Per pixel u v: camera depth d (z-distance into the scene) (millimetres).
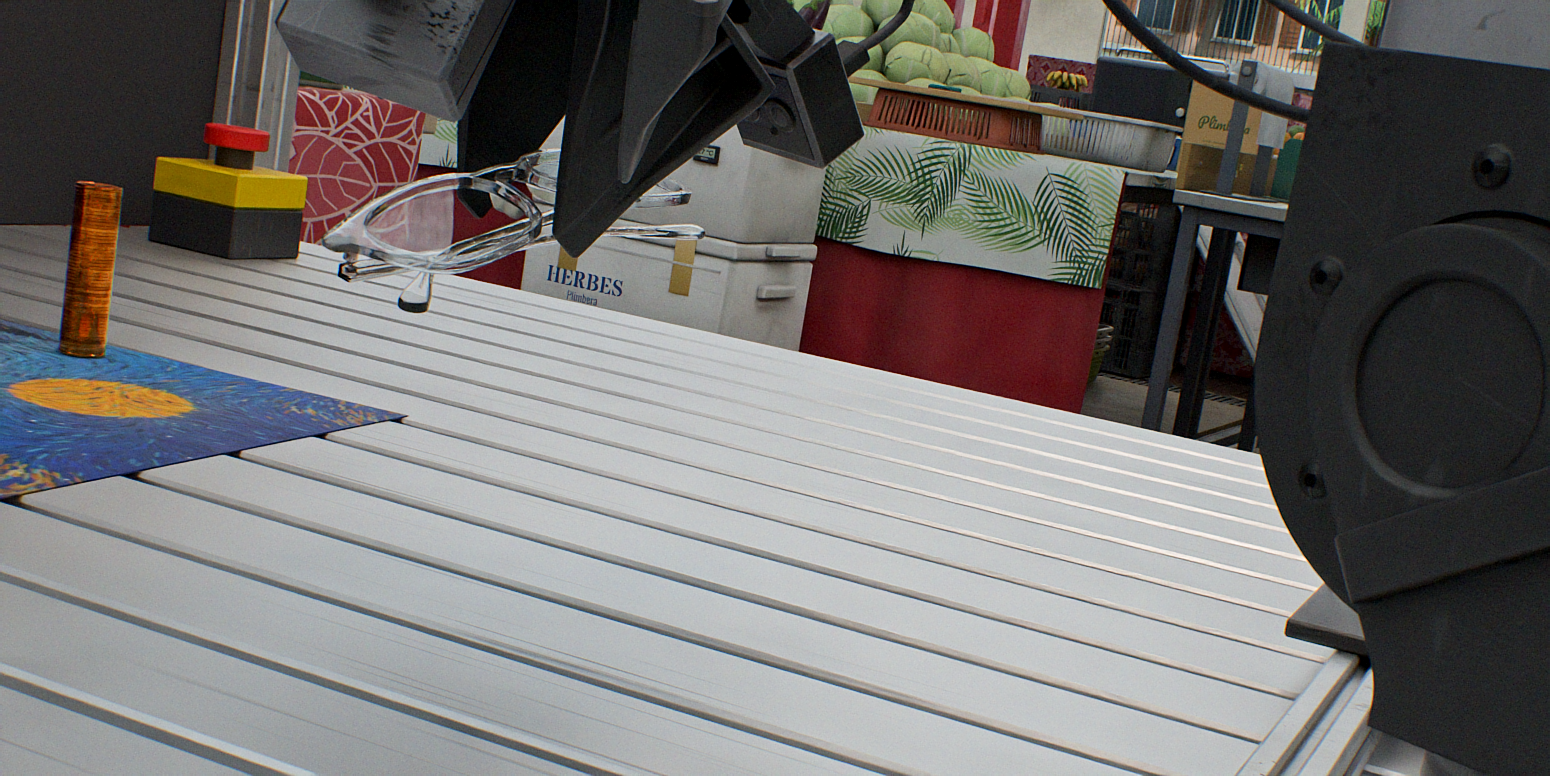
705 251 3990
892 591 673
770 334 4160
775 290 4093
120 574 542
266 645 502
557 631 556
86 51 1247
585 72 570
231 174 1220
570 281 4149
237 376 848
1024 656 610
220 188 1224
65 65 1233
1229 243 5121
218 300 1056
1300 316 239
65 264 1094
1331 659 586
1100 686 591
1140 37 626
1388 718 219
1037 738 535
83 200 821
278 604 538
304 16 440
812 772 475
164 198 1242
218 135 1239
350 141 1875
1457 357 215
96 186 823
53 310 941
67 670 461
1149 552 799
